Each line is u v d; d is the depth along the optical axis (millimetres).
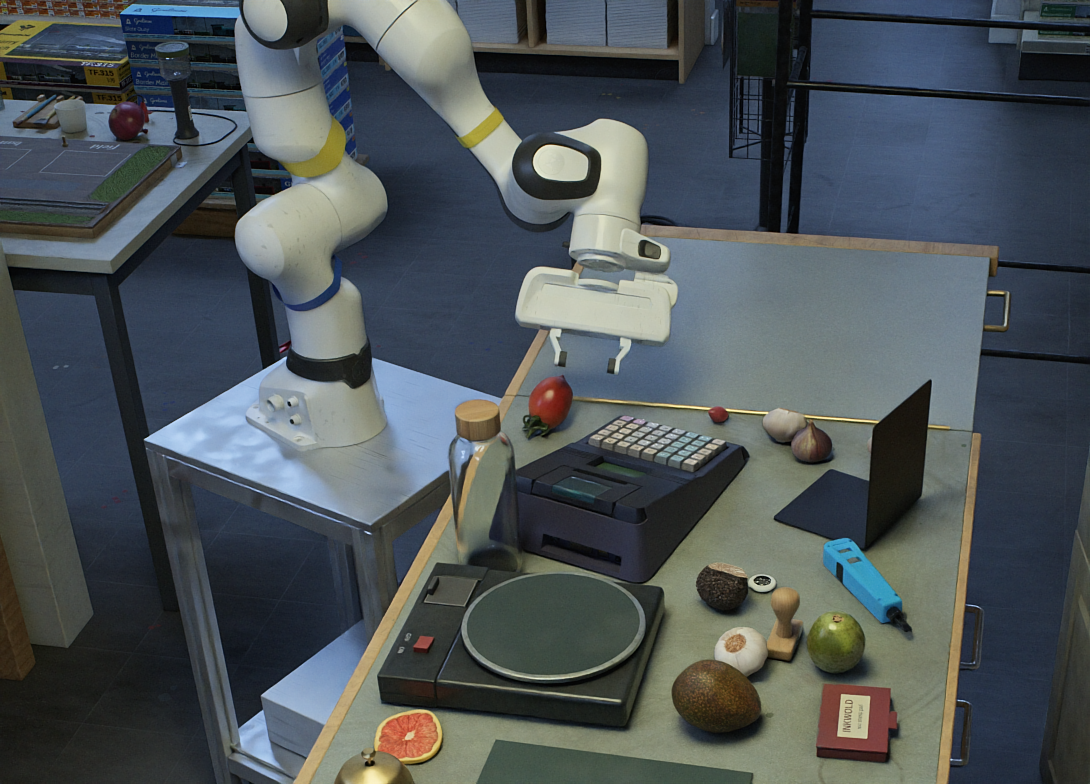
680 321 2617
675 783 1777
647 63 6136
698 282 2722
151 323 4731
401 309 4756
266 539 3856
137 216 3298
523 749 1827
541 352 2550
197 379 4466
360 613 3252
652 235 2872
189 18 4799
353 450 2655
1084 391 4282
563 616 1933
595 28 6134
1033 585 3631
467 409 1976
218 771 3087
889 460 2075
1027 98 3631
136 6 4878
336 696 2996
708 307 2652
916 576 2065
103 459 4156
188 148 3572
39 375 4508
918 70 6162
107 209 3268
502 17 6171
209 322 4726
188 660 3508
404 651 1909
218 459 2645
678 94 6038
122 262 3187
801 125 4244
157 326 4715
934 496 2205
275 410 2674
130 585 3727
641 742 1836
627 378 2478
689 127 5784
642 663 1901
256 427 2720
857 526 2148
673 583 2068
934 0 6796
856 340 2551
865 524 2151
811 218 5163
